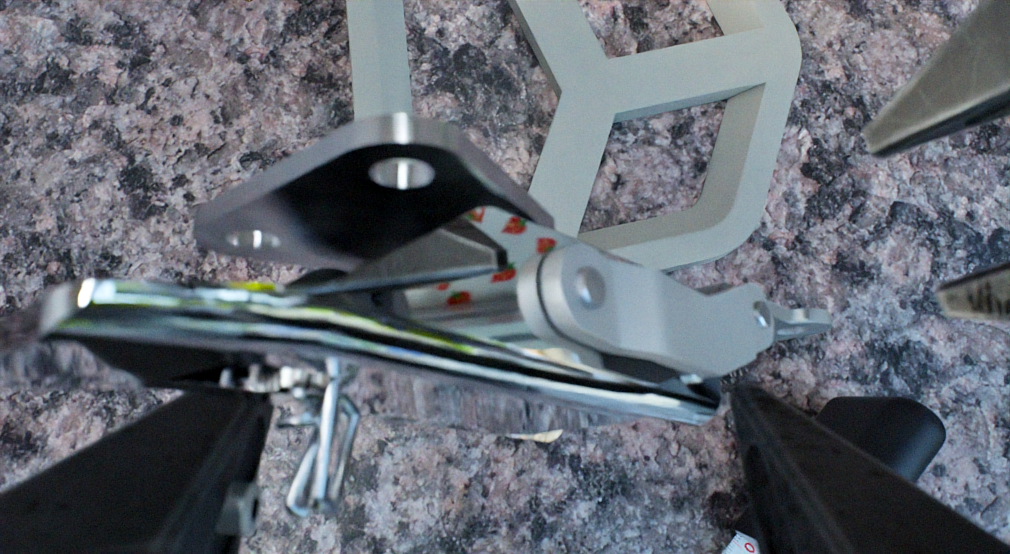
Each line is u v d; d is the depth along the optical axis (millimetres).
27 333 54
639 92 296
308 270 291
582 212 285
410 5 315
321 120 304
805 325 159
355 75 296
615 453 278
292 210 90
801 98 308
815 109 307
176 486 78
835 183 300
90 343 55
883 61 312
